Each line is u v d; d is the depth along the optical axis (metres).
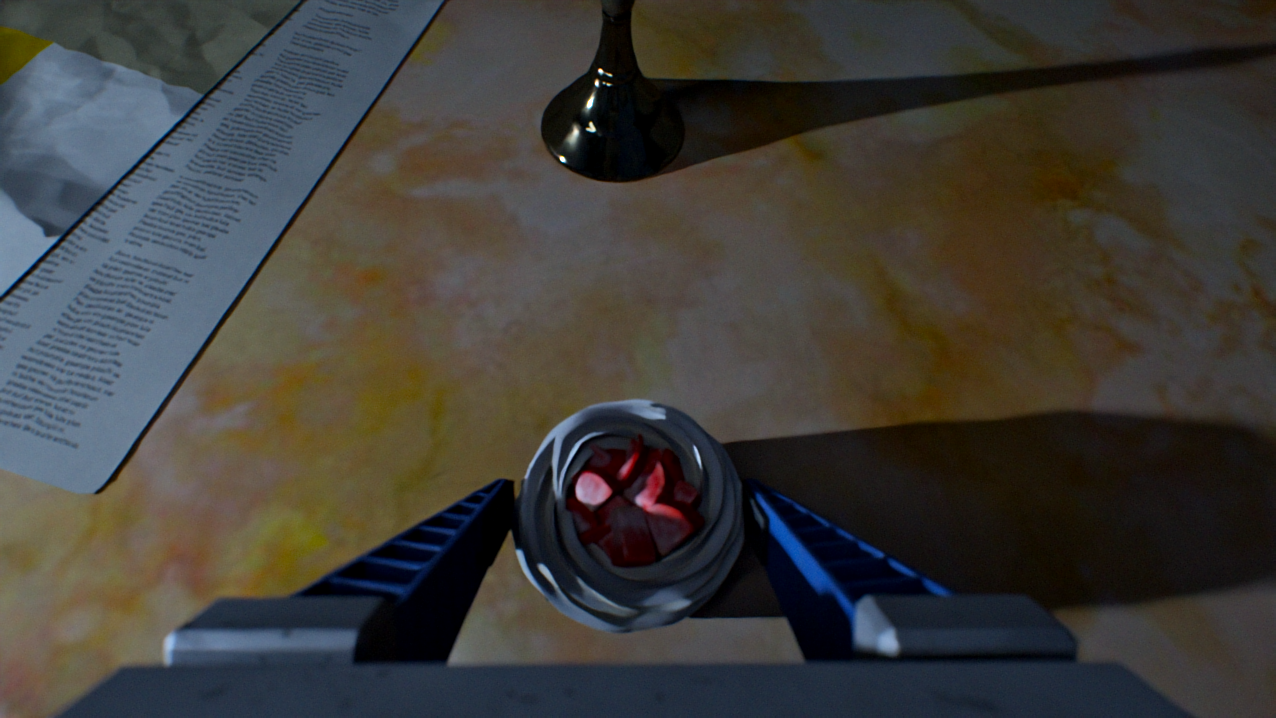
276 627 0.081
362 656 0.080
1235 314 0.258
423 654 0.105
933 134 0.294
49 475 0.200
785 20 0.325
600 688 0.068
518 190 0.264
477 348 0.230
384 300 0.236
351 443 0.211
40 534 0.192
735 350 0.236
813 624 0.115
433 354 0.227
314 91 0.281
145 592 0.187
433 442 0.213
